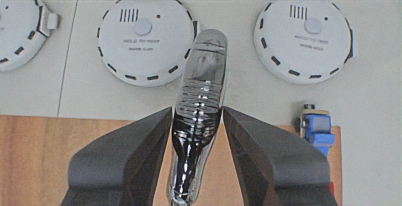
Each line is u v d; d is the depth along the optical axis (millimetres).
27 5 288
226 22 318
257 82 302
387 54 308
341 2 324
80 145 287
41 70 308
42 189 276
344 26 276
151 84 286
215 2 324
